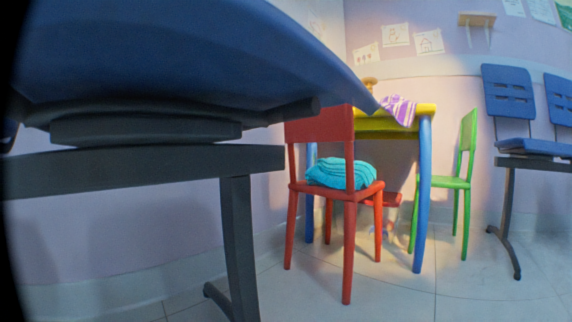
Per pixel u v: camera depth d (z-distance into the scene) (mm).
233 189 261
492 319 226
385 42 1119
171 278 413
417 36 961
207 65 106
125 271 293
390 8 1056
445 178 690
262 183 731
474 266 469
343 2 1300
